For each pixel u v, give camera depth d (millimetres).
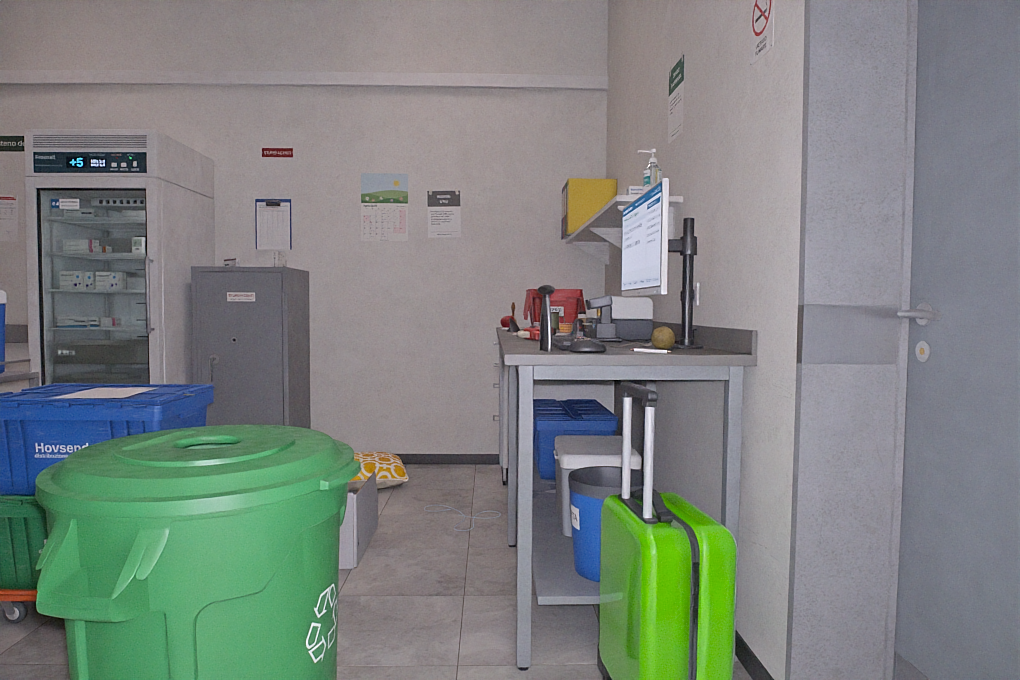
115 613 966
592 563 1923
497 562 2570
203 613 1076
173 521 1027
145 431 1966
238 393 3663
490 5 4035
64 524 1043
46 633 1961
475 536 2861
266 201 4032
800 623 1535
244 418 3671
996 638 1221
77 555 1050
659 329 1957
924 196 1444
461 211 4095
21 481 1974
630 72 3396
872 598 1538
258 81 3979
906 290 1490
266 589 1133
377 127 4054
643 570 1374
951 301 1358
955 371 1344
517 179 4095
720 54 2057
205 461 1148
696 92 2300
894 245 1496
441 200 4086
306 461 1208
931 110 1419
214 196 4046
